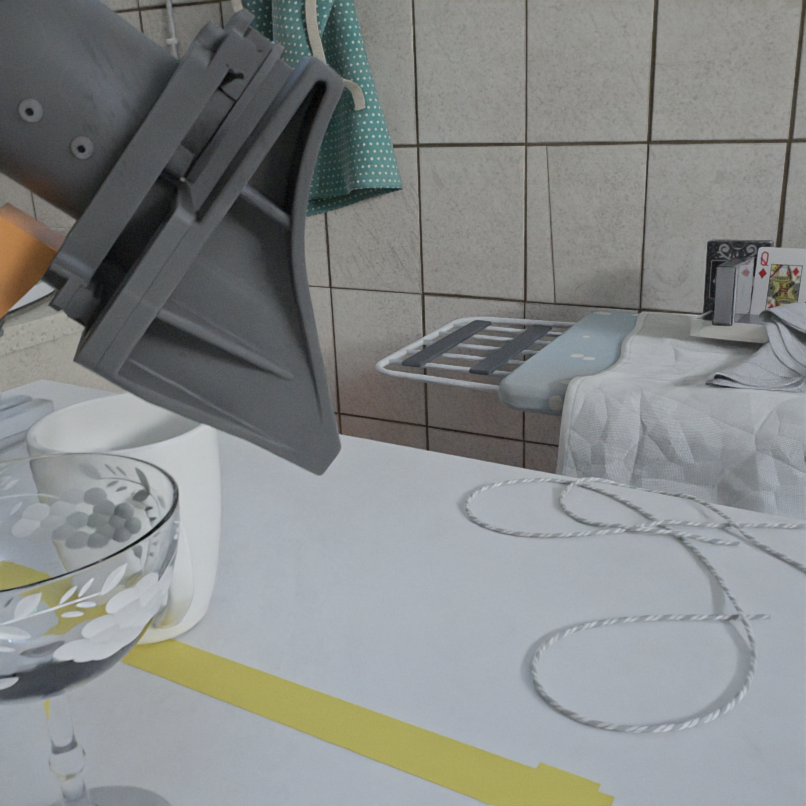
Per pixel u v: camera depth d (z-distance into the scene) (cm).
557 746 34.6
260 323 25.2
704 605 43.6
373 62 117.7
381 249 126.3
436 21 111.9
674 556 48.3
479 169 115.5
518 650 40.6
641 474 76.3
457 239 120.2
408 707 37.1
